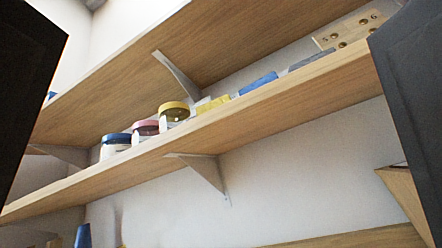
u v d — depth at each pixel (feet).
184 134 0.630
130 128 2.146
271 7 1.103
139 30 2.909
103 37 3.513
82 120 1.671
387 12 1.259
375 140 1.049
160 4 2.881
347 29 0.910
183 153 0.906
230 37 1.239
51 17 3.165
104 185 1.150
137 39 1.033
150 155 0.756
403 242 0.831
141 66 1.242
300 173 1.168
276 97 0.543
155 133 1.223
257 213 1.204
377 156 1.021
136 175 1.162
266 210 1.185
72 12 3.685
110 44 3.246
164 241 1.445
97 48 3.462
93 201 2.004
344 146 1.108
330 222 1.017
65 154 2.063
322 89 0.611
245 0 1.003
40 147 1.864
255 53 1.504
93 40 3.707
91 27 4.042
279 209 1.153
